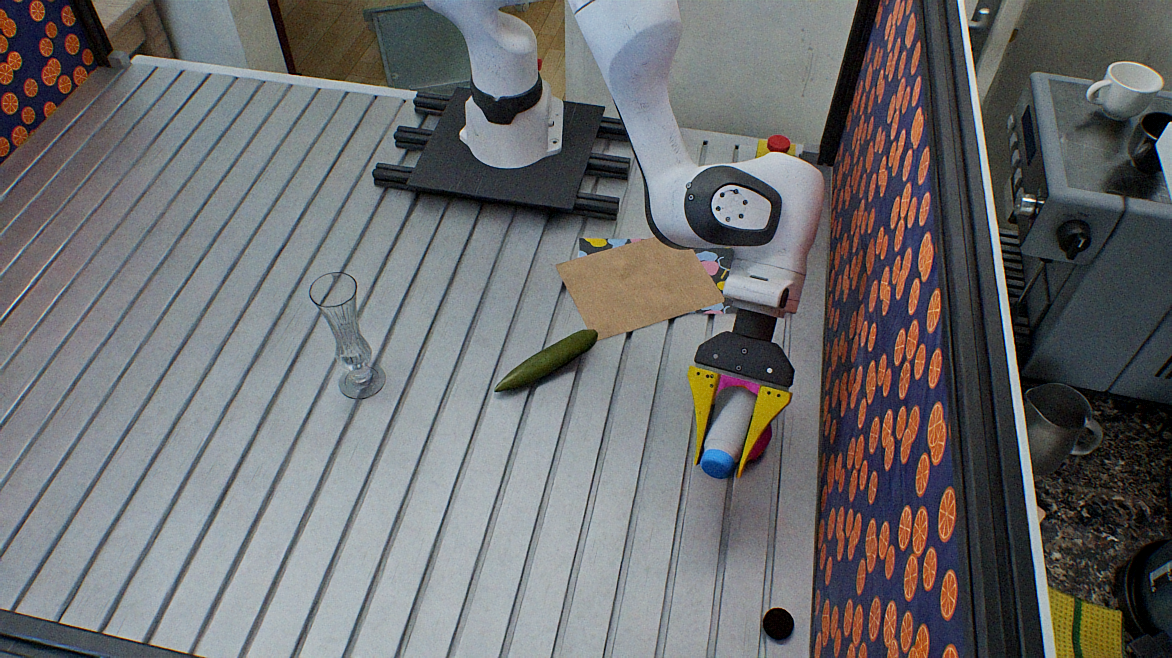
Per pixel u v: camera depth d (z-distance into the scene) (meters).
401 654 1.023
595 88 2.071
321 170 1.566
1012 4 1.561
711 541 1.111
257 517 1.128
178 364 1.279
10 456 1.172
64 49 1.669
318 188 1.544
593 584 1.071
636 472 1.175
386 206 1.507
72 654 0.429
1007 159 2.044
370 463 1.176
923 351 0.757
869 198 1.154
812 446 1.205
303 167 1.571
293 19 3.468
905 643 0.666
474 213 1.499
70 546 1.090
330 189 1.533
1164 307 1.053
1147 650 0.935
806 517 1.135
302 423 1.218
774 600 1.061
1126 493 1.107
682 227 0.991
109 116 1.663
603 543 1.107
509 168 1.522
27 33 1.573
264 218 1.491
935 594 0.615
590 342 1.278
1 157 1.563
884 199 1.049
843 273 1.270
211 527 1.111
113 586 1.057
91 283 1.380
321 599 1.065
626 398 1.253
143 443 1.190
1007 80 1.896
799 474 1.176
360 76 3.220
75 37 1.692
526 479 1.165
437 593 1.060
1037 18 1.779
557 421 1.226
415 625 1.034
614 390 1.277
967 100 0.732
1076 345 1.135
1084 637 0.982
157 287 1.377
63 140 1.612
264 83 1.759
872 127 1.222
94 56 1.748
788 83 1.860
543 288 1.389
